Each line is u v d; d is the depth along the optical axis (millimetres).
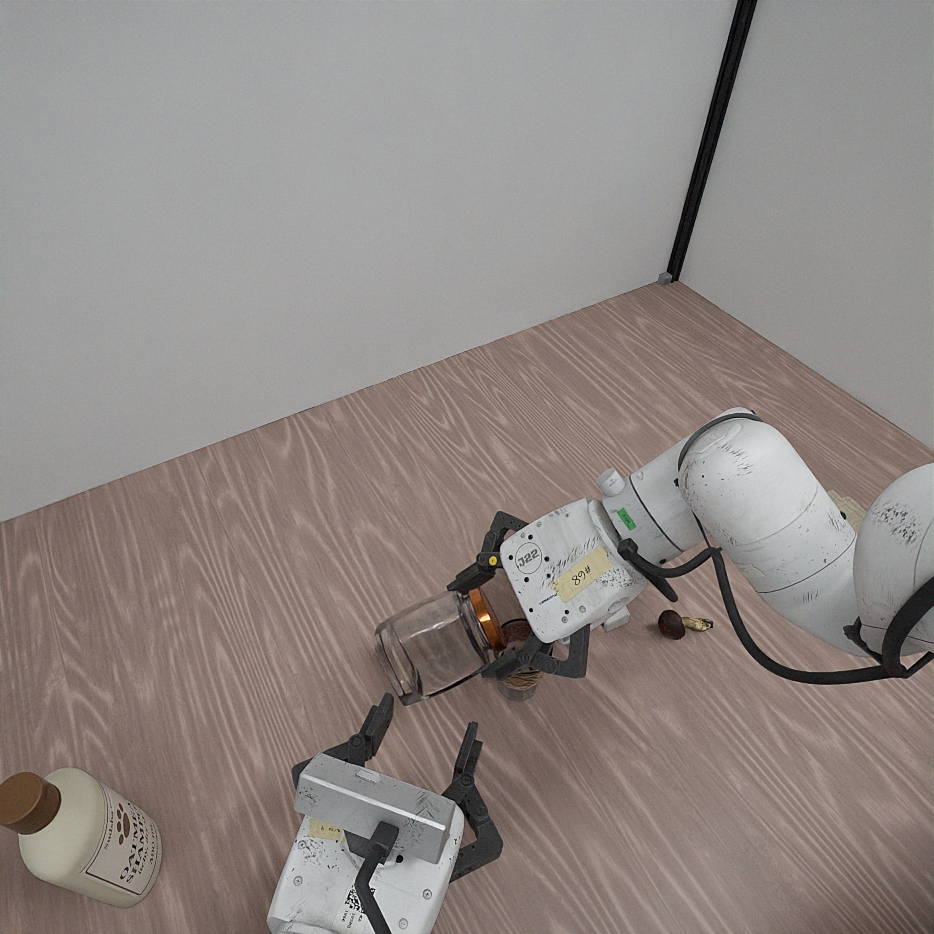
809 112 895
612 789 616
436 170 832
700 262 1172
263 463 907
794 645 718
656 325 1136
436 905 372
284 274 816
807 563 390
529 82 819
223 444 933
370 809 352
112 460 862
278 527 830
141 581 774
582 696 678
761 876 566
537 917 546
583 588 508
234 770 627
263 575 780
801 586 396
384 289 913
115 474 879
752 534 392
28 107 574
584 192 990
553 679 691
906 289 873
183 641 721
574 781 621
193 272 753
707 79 969
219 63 630
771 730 654
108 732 651
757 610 748
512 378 1035
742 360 1069
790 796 611
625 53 865
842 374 1007
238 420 929
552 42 799
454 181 857
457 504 857
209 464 906
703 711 667
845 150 872
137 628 731
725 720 661
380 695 679
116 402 810
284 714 665
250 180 719
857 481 886
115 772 625
